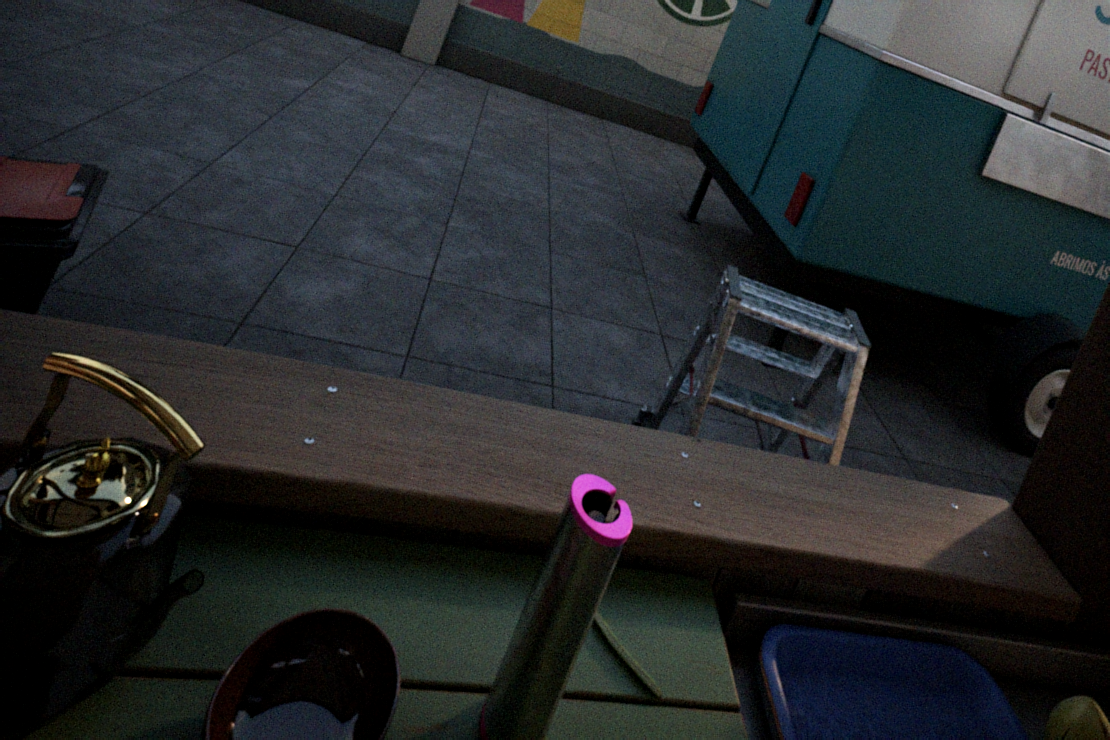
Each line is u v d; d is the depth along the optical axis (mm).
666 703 640
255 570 613
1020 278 3372
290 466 659
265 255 2584
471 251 3179
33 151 2670
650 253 3915
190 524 630
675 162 5858
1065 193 3325
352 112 4195
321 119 3925
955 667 821
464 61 5922
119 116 3135
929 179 3121
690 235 4412
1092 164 3344
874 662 788
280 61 4544
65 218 1629
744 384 2994
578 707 607
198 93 3647
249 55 4434
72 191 1714
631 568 754
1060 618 912
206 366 732
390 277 2749
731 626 767
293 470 657
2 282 1598
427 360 2382
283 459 663
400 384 810
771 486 887
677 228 4441
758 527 811
